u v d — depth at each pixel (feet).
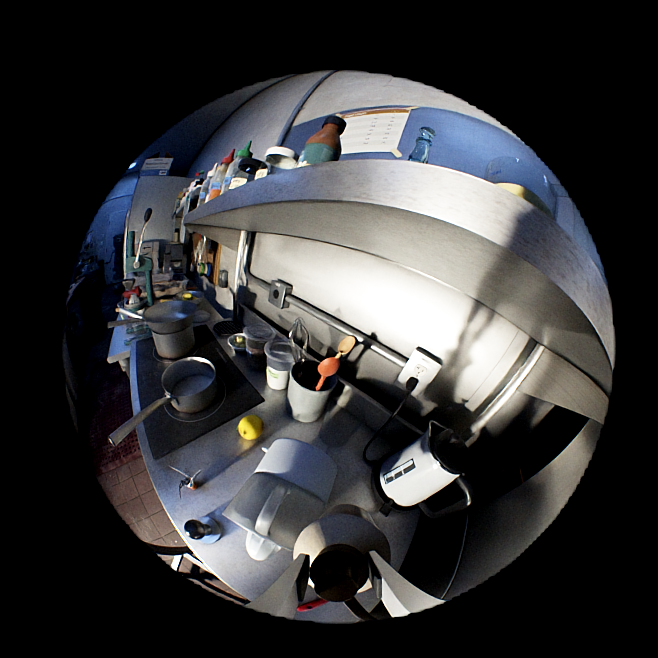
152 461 0.596
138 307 1.452
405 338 1.448
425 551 0.711
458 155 0.624
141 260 1.239
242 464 0.969
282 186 0.346
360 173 0.237
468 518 0.704
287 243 1.904
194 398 1.046
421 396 1.491
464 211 0.174
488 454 1.158
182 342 1.481
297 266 1.913
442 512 0.690
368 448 1.462
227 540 0.464
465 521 0.696
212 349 1.870
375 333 1.602
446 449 0.810
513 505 0.426
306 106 0.918
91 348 2.129
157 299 2.740
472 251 0.274
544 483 0.309
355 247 1.149
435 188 0.183
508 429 1.013
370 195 0.247
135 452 1.630
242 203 0.466
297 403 1.380
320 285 1.804
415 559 0.689
